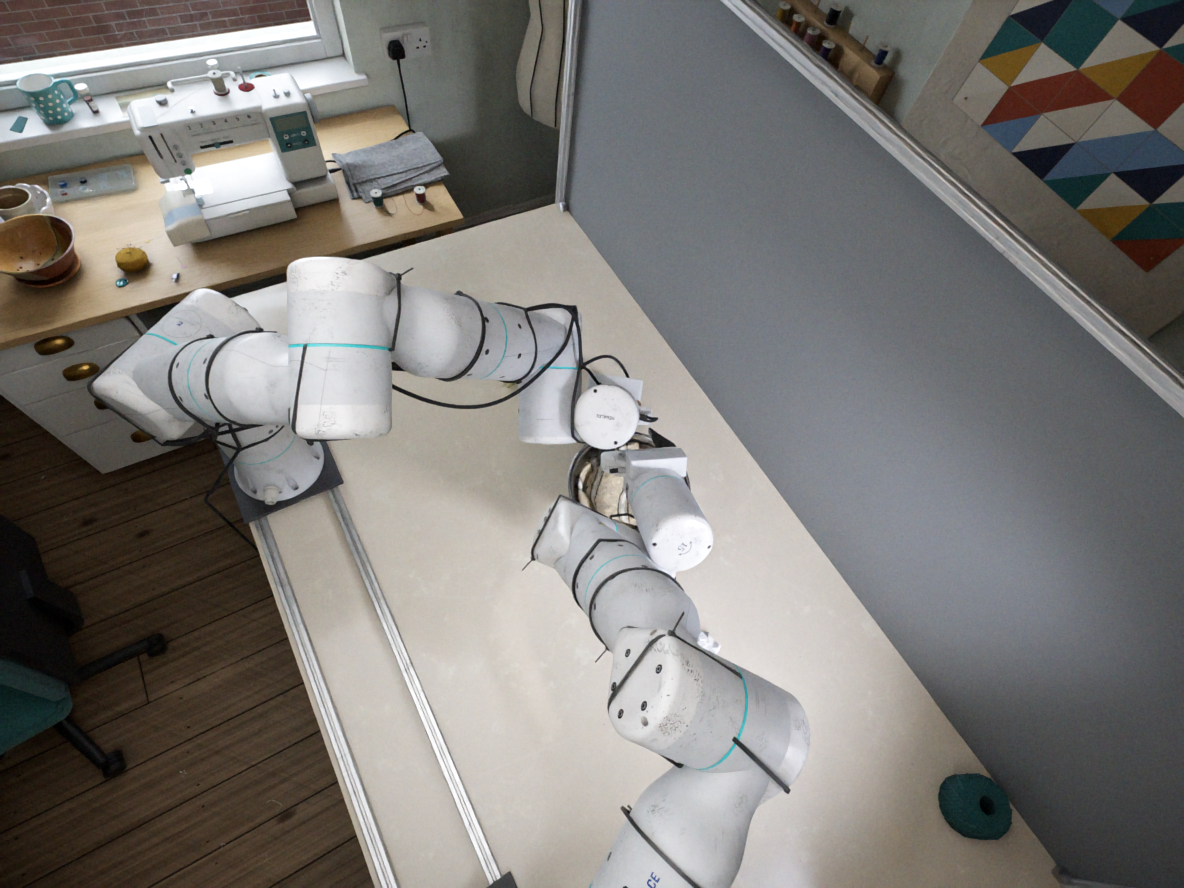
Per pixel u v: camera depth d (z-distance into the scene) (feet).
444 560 3.899
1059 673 2.971
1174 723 2.574
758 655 3.855
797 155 3.121
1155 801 2.792
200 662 6.041
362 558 3.776
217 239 5.591
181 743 5.700
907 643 3.863
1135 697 2.680
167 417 2.622
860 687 3.838
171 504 6.774
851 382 3.409
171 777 5.558
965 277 2.605
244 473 3.687
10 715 4.381
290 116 5.211
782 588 4.094
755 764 1.815
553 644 3.731
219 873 5.269
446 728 3.435
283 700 5.969
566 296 5.118
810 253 3.301
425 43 6.470
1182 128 3.494
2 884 5.059
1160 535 2.336
